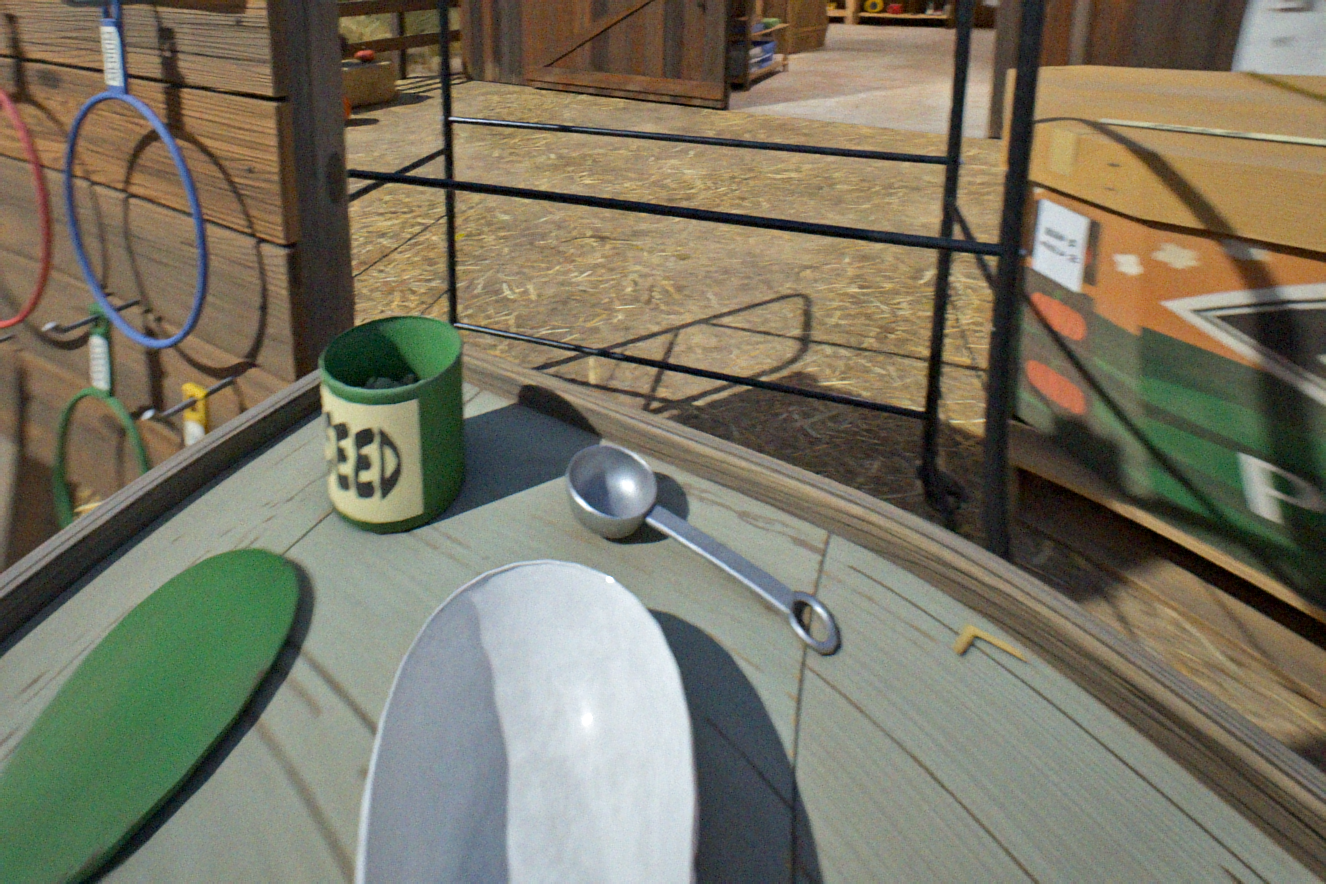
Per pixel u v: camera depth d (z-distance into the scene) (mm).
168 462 494
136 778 355
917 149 4435
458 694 343
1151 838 368
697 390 1975
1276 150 1373
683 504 477
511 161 4213
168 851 346
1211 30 4054
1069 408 1538
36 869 347
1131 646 400
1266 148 1385
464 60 7047
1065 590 1442
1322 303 1292
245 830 344
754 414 1868
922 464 1551
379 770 301
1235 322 1333
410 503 453
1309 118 1643
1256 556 1404
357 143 4663
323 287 728
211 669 379
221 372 769
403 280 2665
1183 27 4098
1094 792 372
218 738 361
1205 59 4080
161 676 382
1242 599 1509
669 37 5717
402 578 423
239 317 734
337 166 731
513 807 332
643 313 2405
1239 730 387
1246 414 1356
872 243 2983
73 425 986
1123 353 1421
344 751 354
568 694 352
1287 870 378
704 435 514
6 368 1077
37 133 939
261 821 344
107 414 933
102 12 713
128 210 834
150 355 854
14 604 431
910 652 394
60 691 392
